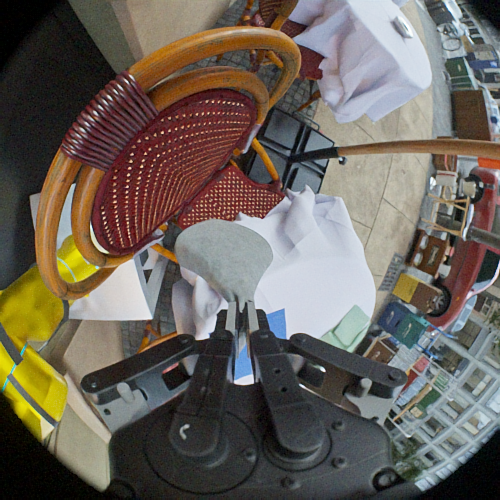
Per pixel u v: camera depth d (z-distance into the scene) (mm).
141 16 179
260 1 275
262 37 93
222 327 96
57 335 284
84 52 191
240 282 137
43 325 126
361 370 53
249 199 596
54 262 86
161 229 459
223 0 479
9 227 166
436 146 268
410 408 1044
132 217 213
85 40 153
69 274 240
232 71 123
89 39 164
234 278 140
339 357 63
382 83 430
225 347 72
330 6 267
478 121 1355
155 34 297
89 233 123
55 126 265
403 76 365
